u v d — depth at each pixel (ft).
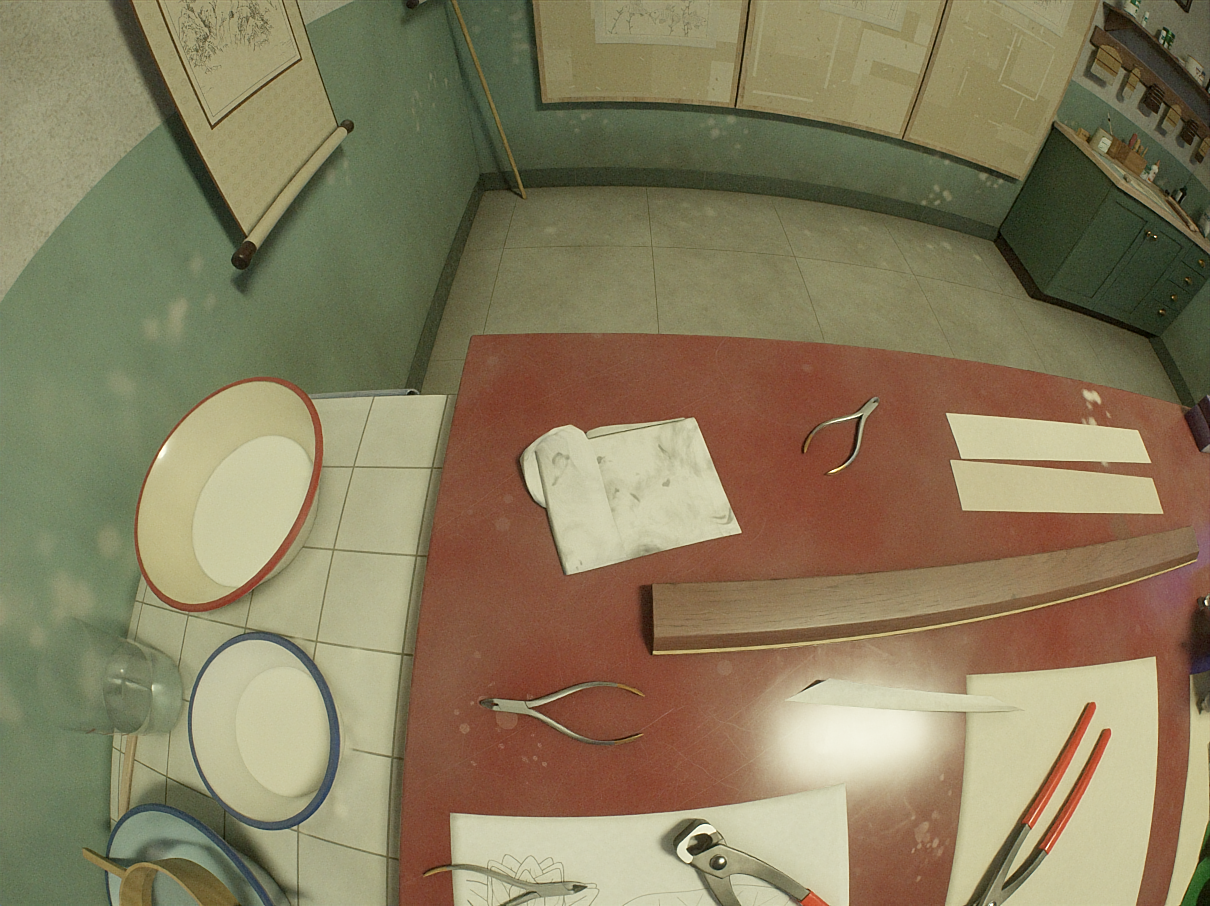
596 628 1.265
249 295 2.215
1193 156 2.721
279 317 2.526
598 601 1.299
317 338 2.981
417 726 1.146
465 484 1.474
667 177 6.489
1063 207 4.428
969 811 0.928
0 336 0.763
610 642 1.247
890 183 5.979
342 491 1.659
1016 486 1.397
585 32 4.418
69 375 1.120
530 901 0.927
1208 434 1.336
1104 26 2.088
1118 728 0.923
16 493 0.891
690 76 4.887
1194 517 1.245
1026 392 1.599
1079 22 2.261
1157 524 1.262
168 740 1.201
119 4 0.681
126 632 1.394
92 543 1.261
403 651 1.397
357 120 2.973
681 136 5.865
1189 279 3.717
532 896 0.919
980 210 5.934
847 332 5.199
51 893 0.528
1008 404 1.570
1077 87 3.254
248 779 1.079
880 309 5.399
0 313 0.743
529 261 5.851
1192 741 0.766
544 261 5.839
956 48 3.596
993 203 5.727
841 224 6.271
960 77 3.952
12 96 0.447
